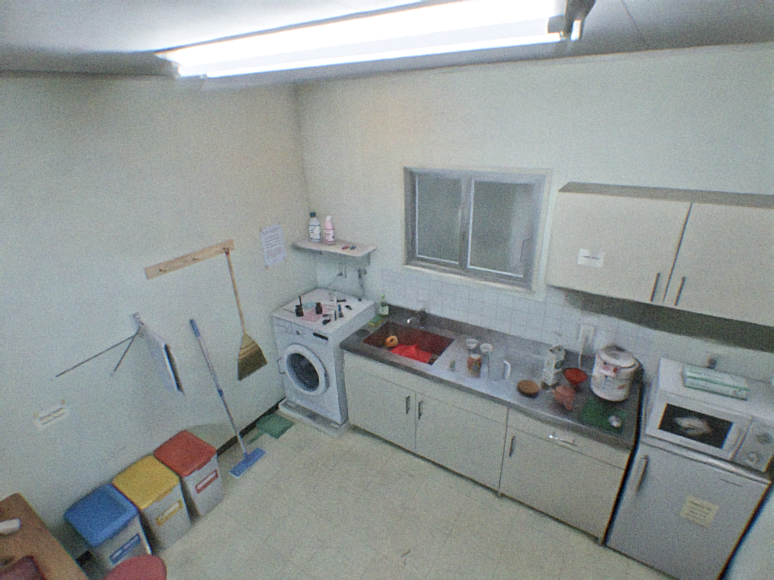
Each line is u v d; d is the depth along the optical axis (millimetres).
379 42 899
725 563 1895
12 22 816
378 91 2517
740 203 1591
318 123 2859
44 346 1911
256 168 2723
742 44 1583
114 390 2231
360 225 3004
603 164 2009
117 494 2194
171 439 2550
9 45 1070
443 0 758
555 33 727
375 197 2834
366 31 906
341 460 2892
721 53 1634
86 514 2083
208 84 2321
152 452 2506
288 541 2362
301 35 978
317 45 1013
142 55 1357
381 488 2670
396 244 2890
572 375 2285
